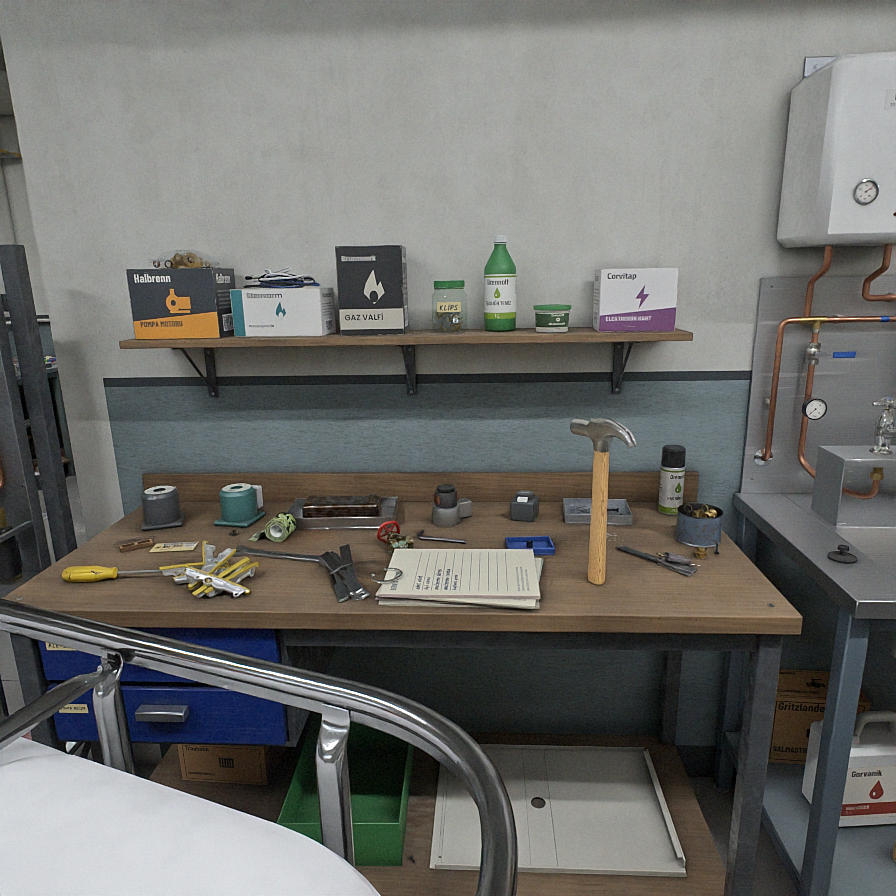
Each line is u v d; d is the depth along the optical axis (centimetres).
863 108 129.4
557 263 161.2
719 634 119.0
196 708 128.6
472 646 122.4
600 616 116.7
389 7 149.0
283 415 174.9
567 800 167.6
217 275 152.1
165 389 174.9
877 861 143.9
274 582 131.6
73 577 131.9
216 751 173.9
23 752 49.4
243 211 162.1
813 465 169.6
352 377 171.3
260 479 177.8
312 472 178.1
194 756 175.1
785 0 144.5
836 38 145.8
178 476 178.9
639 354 165.7
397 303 150.1
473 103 153.1
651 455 172.2
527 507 160.0
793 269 158.6
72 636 56.1
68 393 176.6
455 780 175.0
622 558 139.5
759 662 119.5
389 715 44.7
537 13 147.7
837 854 145.8
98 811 41.3
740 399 167.2
